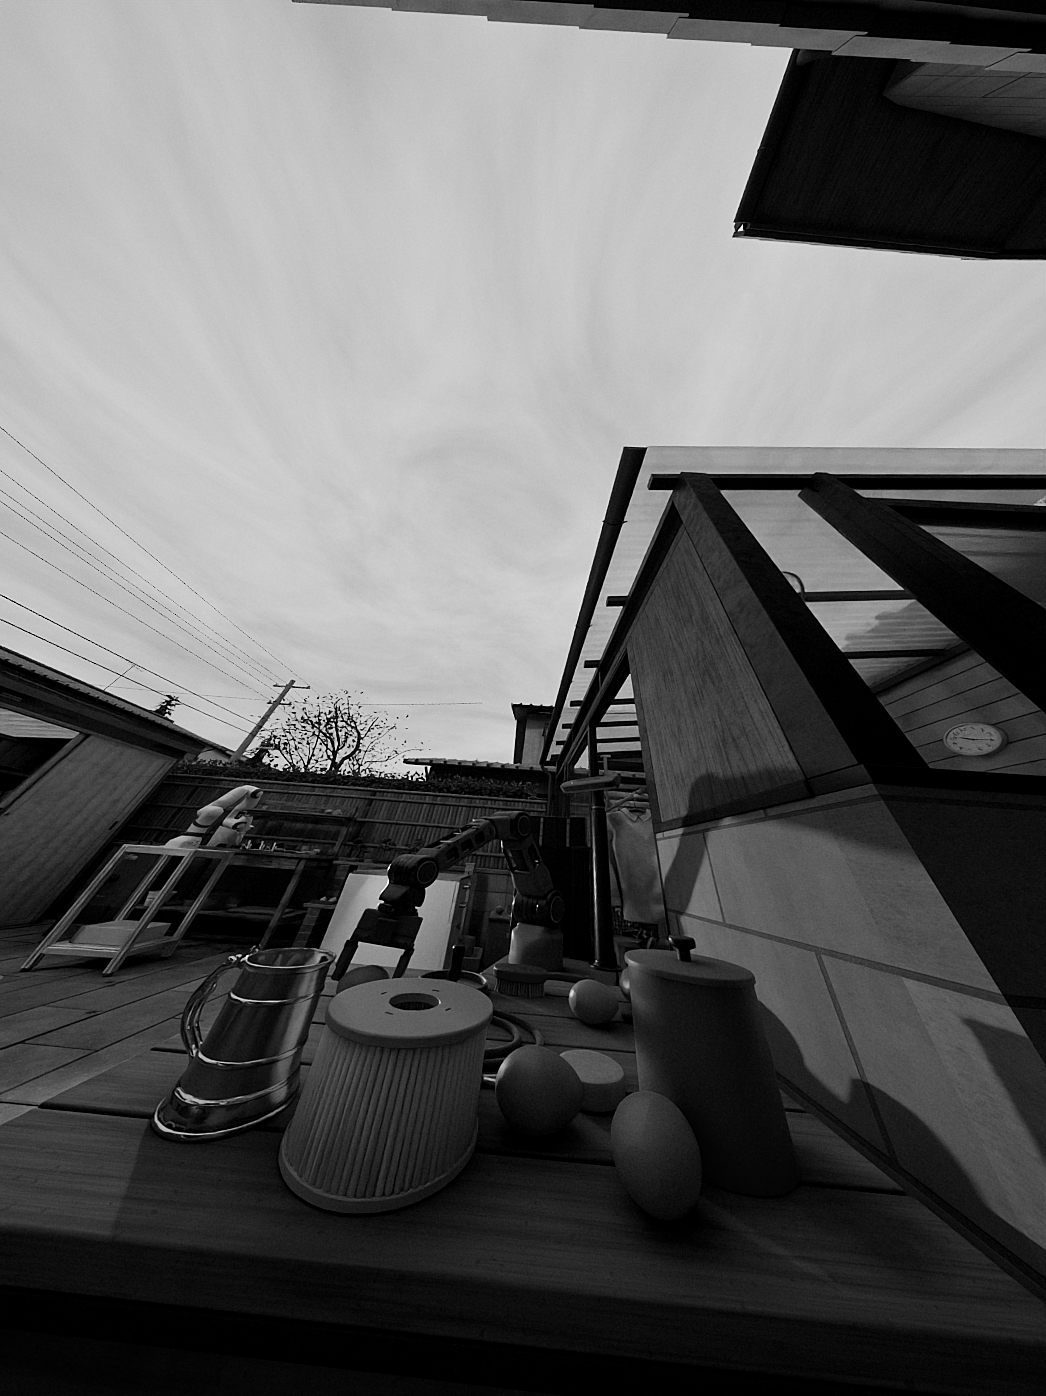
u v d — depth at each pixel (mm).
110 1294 169
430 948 1675
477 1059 272
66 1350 173
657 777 935
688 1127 237
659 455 1031
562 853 1146
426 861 609
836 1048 367
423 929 1723
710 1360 162
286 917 2559
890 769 369
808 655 493
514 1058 296
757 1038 287
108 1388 167
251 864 2678
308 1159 218
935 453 1082
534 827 1234
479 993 341
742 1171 238
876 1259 198
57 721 2735
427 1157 222
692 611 839
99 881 2076
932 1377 160
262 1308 167
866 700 439
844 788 392
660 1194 205
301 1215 197
